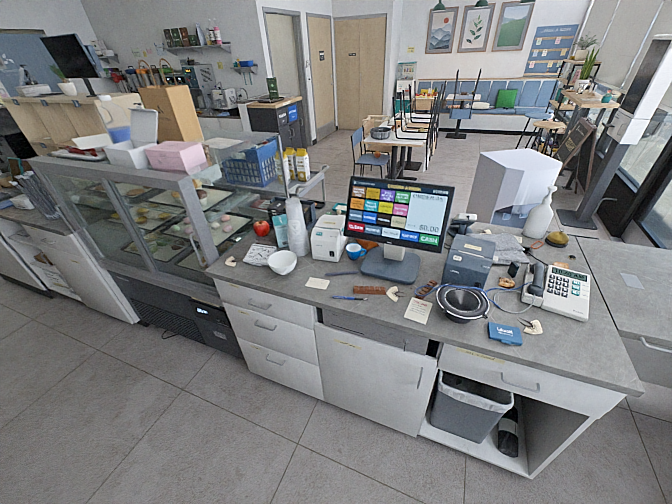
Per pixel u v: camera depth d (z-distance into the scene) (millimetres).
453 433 1387
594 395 844
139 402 1720
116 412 1678
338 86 6430
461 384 1592
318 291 1114
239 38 4137
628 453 1403
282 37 5032
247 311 1343
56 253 1866
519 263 1178
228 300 1353
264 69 4250
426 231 1009
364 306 1040
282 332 1329
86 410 1696
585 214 3044
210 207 1313
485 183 1853
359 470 1396
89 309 2377
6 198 2006
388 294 1080
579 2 4896
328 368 1353
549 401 927
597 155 3521
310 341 1279
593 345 869
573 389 861
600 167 2851
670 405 1571
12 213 1818
